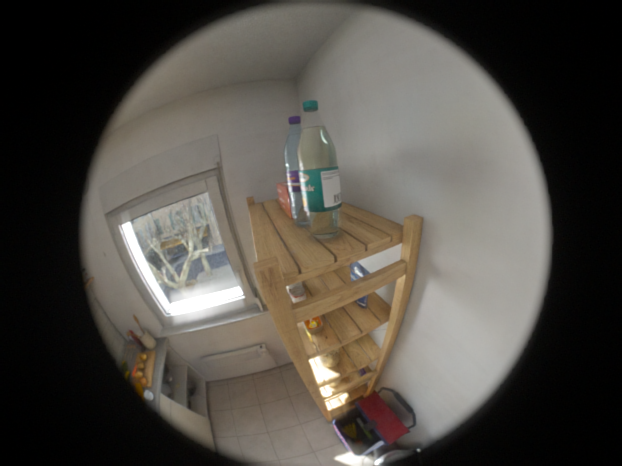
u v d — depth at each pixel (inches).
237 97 29.00
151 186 27.65
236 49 15.27
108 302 27.26
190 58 12.64
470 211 10.42
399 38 8.27
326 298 14.06
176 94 21.14
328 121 26.29
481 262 10.11
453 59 5.72
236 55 16.97
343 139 24.28
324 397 24.79
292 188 18.84
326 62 19.79
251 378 58.33
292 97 33.47
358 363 26.49
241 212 39.13
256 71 24.52
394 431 16.52
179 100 23.56
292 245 16.84
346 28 12.35
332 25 12.77
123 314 30.94
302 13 9.73
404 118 13.39
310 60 23.34
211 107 27.65
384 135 16.76
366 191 23.29
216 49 13.38
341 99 20.91
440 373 14.72
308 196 14.99
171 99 21.94
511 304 7.20
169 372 37.35
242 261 44.28
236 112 30.41
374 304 24.25
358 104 18.35
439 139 11.00
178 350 43.41
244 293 46.66
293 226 21.42
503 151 6.23
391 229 17.36
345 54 15.57
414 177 15.11
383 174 19.17
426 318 17.24
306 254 15.00
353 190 26.23
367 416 20.93
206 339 46.54
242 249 43.23
